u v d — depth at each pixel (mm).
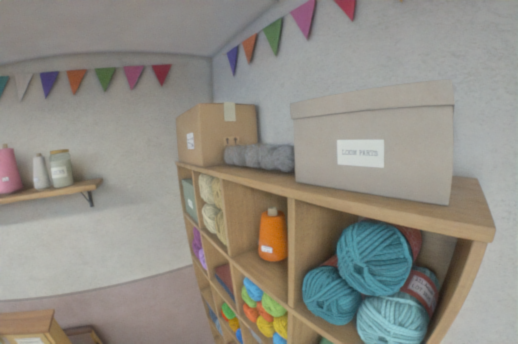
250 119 810
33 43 450
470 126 263
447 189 170
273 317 507
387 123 226
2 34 274
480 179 254
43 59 590
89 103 798
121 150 929
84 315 753
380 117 232
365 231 257
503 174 209
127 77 889
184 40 902
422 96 180
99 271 850
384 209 204
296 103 344
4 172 436
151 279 1041
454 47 252
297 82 649
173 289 1127
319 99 304
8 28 274
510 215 193
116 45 776
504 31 144
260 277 506
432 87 168
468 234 122
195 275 1152
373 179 252
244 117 793
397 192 225
